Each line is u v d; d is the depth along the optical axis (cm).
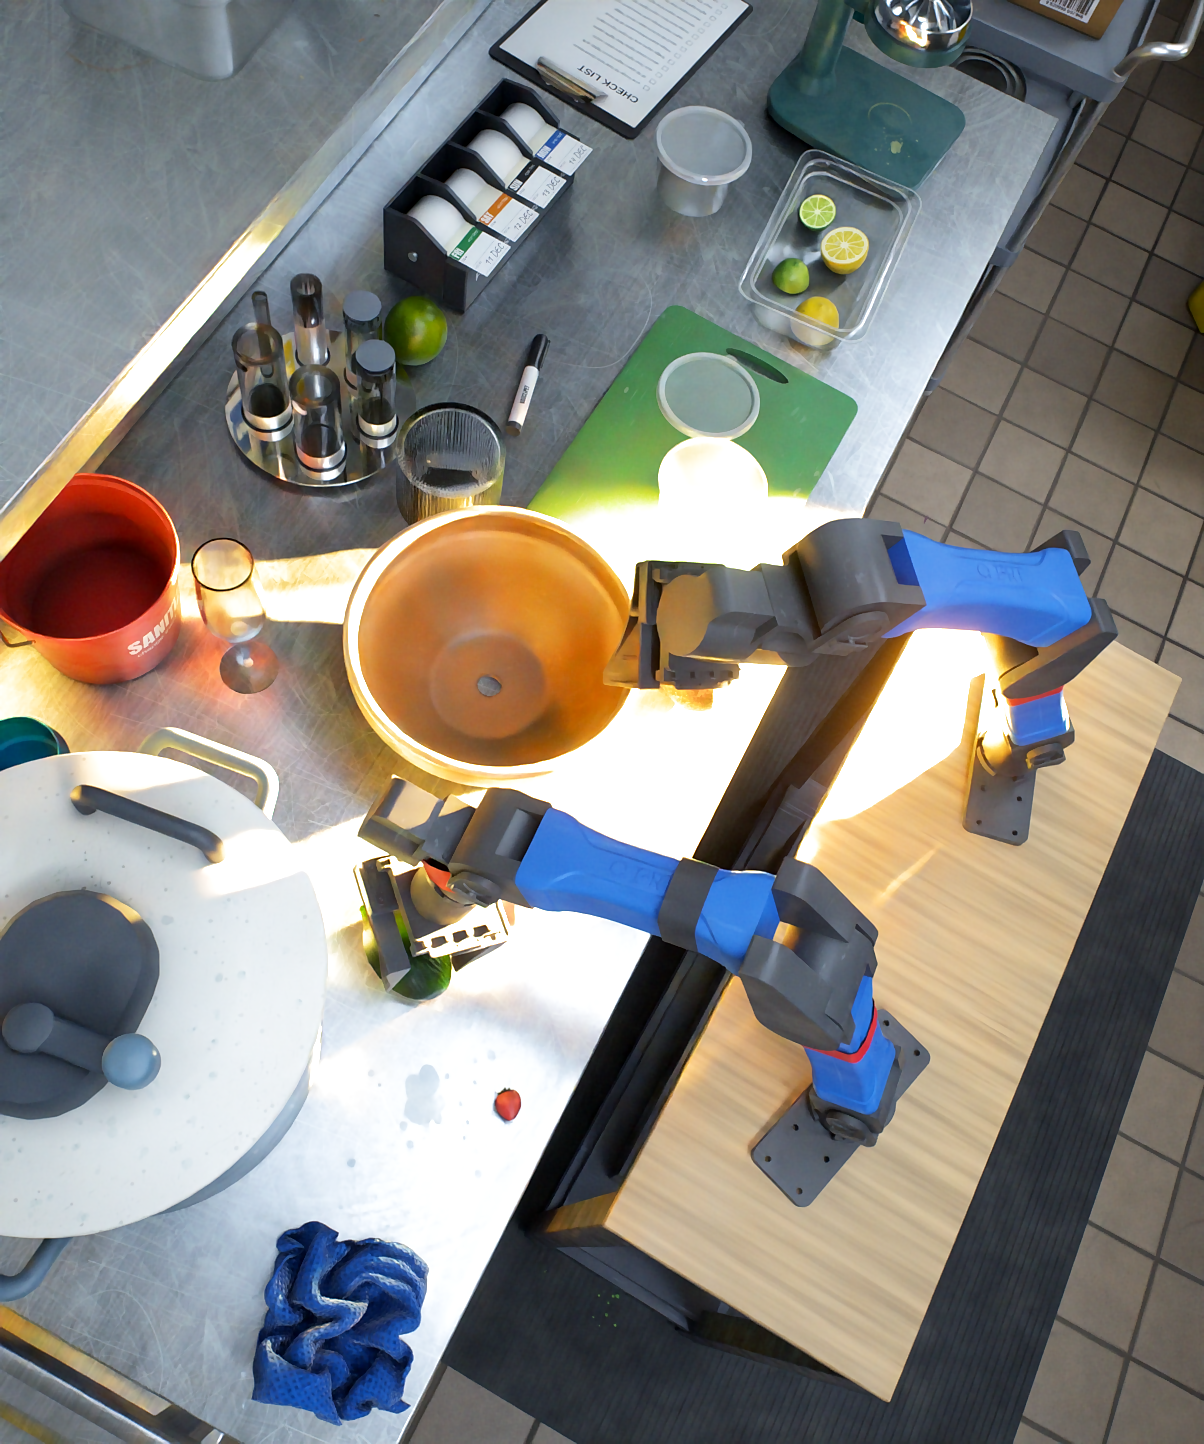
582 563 128.6
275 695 129.4
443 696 130.9
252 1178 111.9
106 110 84.2
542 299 153.5
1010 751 135.3
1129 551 262.9
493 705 131.3
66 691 126.5
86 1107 86.2
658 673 100.7
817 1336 116.5
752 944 86.1
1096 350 282.6
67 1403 103.5
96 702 126.5
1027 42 187.7
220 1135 87.6
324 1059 116.6
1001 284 286.2
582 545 126.5
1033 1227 207.5
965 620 95.4
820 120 168.0
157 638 123.4
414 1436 184.3
